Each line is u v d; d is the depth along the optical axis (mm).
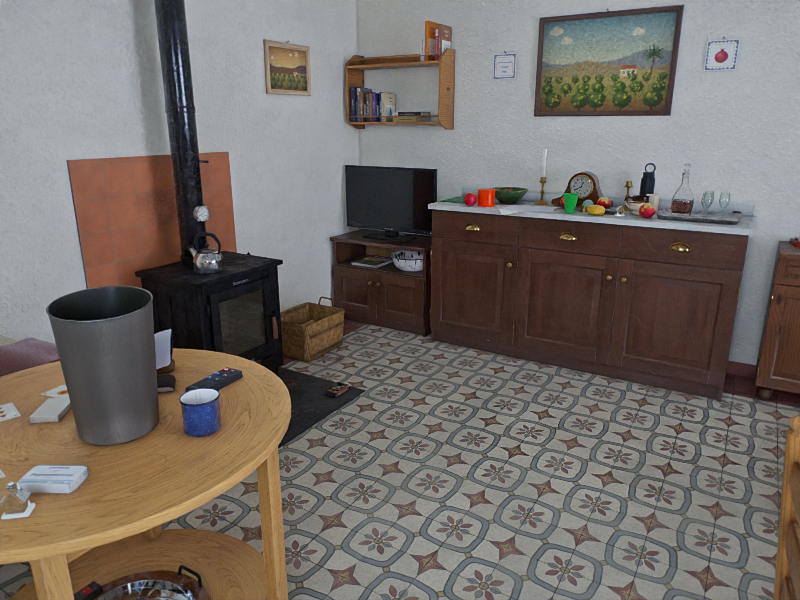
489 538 2059
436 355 3678
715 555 1977
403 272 4007
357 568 1921
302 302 4059
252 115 3420
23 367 1994
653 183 3279
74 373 1186
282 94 3583
